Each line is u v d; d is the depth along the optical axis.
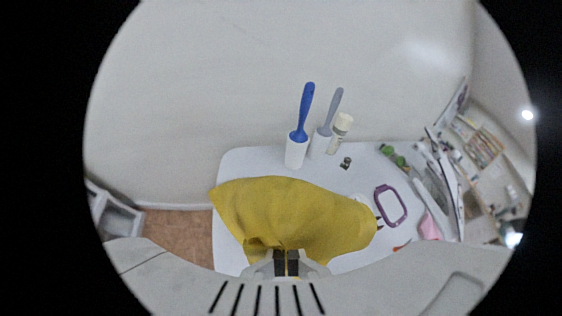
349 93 0.346
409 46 0.224
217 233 0.147
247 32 0.139
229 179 0.238
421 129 0.849
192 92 0.175
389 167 0.439
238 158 0.289
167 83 0.119
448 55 0.236
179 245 0.347
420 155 0.681
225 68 0.179
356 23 0.170
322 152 0.331
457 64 0.283
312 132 0.434
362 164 0.405
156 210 0.386
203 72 0.158
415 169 0.499
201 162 0.340
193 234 0.464
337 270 0.152
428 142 0.987
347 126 0.310
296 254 0.064
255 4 0.096
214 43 0.126
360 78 0.310
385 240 0.209
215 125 0.270
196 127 0.243
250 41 0.157
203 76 0.165
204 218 0.589
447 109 0.720
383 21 0.161
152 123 0.146
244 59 0.183
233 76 0.201
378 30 0.185
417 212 0.288
